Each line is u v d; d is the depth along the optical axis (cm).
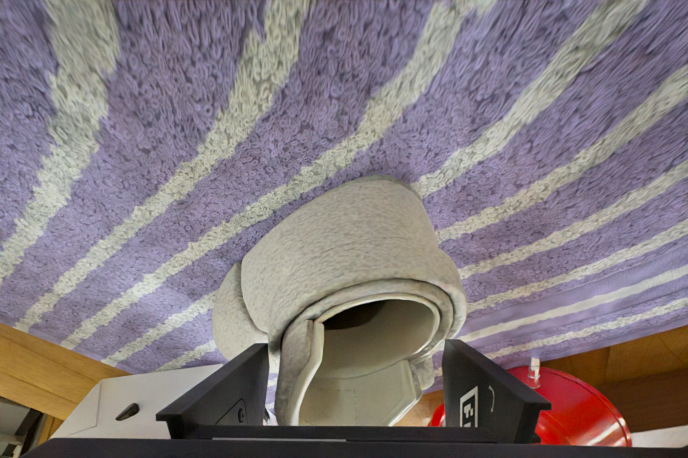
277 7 10.9
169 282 19.0
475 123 12.3
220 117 12.0
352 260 10.9
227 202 14.6
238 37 11.1
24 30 11.6
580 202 14.4
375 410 14.2
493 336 22.5
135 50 11.4
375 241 11.0
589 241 15.8
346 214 12.4
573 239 15.7
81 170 13.4
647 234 15.9
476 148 12.7
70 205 14.6
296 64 11.3
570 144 13.0
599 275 17.5
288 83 11.5
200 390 8.5
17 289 19.0
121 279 18.7
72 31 11.5
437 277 10.6
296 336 11.9
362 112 11.9
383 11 10.9
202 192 14.1
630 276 17.6
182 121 12.1
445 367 12.9
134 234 16.0
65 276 18.3
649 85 12.6
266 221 15.5
